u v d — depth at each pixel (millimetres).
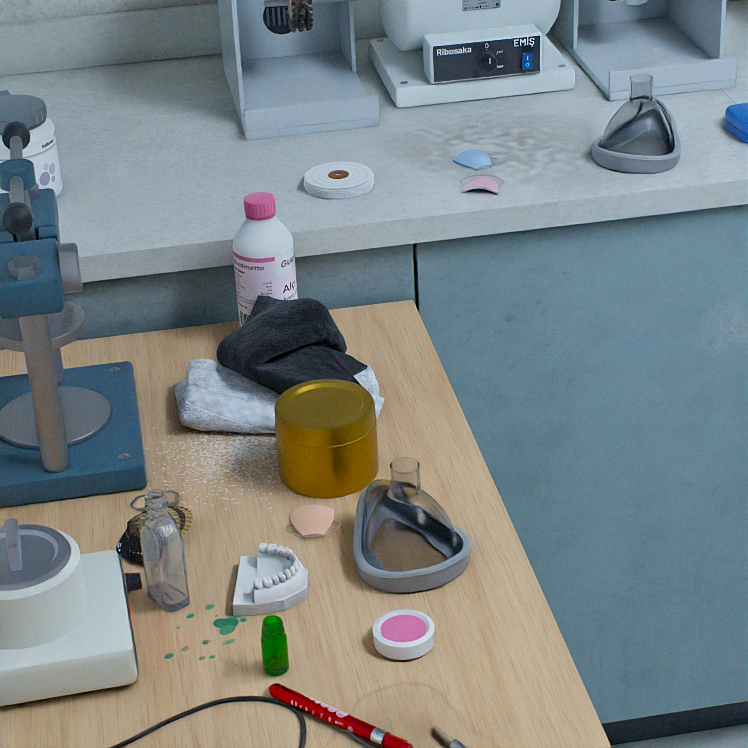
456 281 2083
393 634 1496
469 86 2310
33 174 1669
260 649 1511
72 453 1746
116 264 1979
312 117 2239
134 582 1552
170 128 2287
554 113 2272
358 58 2485
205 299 2037
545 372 2164
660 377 2197
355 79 2378
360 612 1549
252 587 1566
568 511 2270
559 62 2348
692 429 2243
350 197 2071
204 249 1989
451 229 2031
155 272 1992
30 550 1478
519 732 1405
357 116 2249
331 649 1507
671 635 2399
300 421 1682
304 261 2036
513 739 1399
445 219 2024
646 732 2564
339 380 1746
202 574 1609
